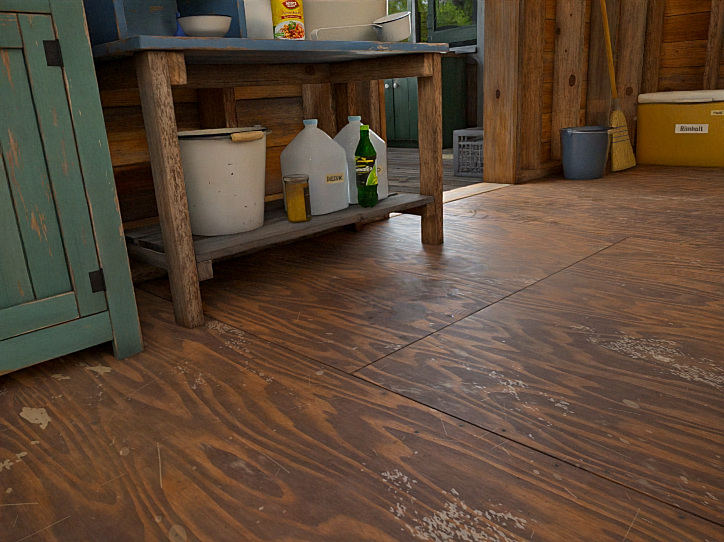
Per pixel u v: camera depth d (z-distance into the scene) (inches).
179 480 31.11
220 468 31.94
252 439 34.49
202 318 52.44
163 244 51.22
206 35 49.42
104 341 45.14
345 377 41.40
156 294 61.81
